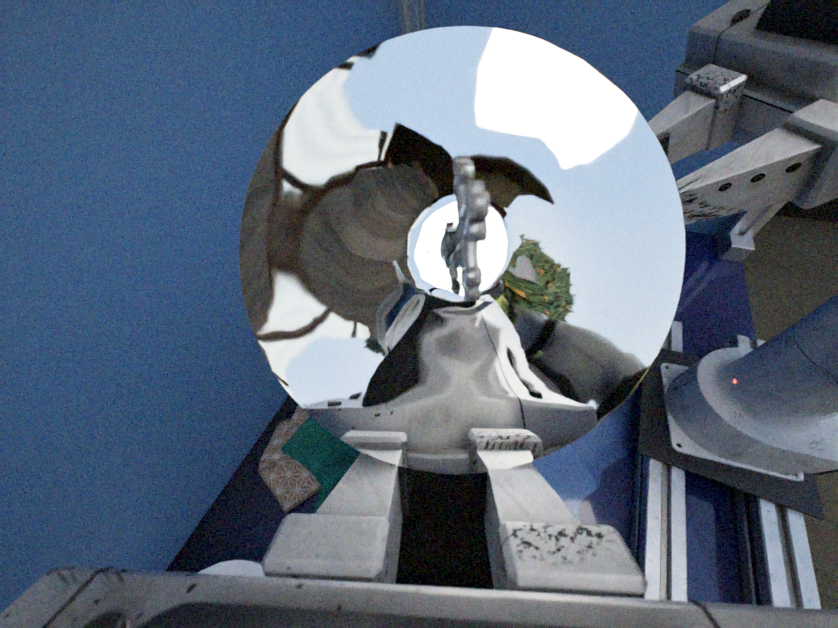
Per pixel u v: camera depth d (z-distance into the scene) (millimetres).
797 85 122
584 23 484
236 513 454
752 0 142
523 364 78
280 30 363
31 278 239
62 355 267
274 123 388
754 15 137
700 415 355
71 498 302
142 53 261
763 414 313
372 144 78
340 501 73
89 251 265
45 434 271
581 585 52
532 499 71
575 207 76
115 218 274
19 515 270
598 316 78
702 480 397
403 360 79
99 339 288
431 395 80
